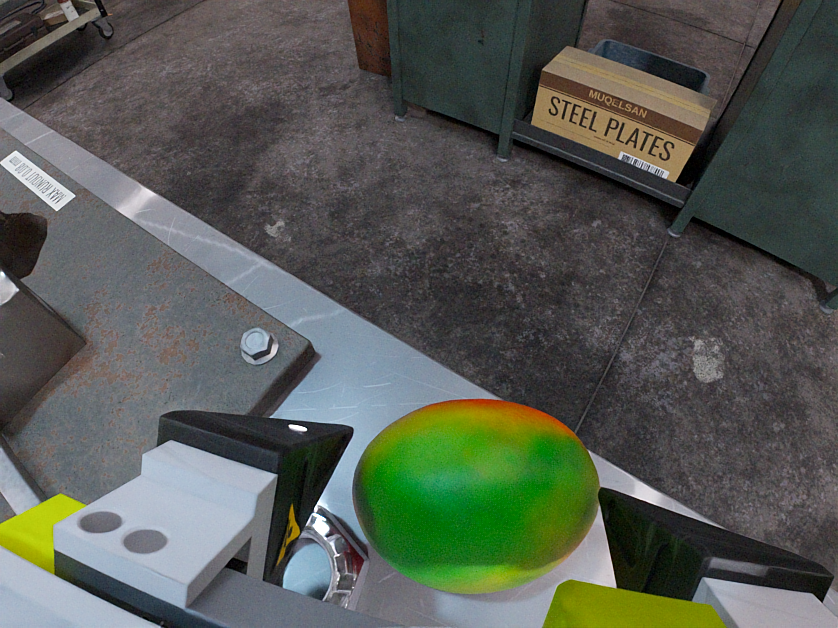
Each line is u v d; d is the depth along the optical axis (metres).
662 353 1.187
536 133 1.454
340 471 0.191
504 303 1.292
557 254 1.378
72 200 0.272
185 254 0.259
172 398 0.196
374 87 1.902
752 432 1.056
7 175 0.293
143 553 0.056
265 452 0.078
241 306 0.221
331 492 0.187
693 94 1.217
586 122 1.330
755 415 1.078
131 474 0.178
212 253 0.259
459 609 0.161
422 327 1.261
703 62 1.989
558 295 1.299
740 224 1.232
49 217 0.265
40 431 0.189
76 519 0.058
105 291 0.230
